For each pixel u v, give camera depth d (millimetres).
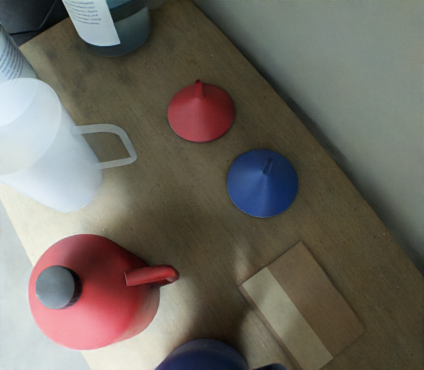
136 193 632
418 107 431
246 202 608
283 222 615
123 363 554
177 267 596
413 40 376
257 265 596
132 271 417
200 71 700
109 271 406
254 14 639
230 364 394
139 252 604
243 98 682
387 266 591
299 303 573
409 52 392
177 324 571
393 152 530
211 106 632
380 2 383
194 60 708
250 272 593
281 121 668
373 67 462
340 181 634
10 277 789
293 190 617
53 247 425
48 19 824
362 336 560
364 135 572
